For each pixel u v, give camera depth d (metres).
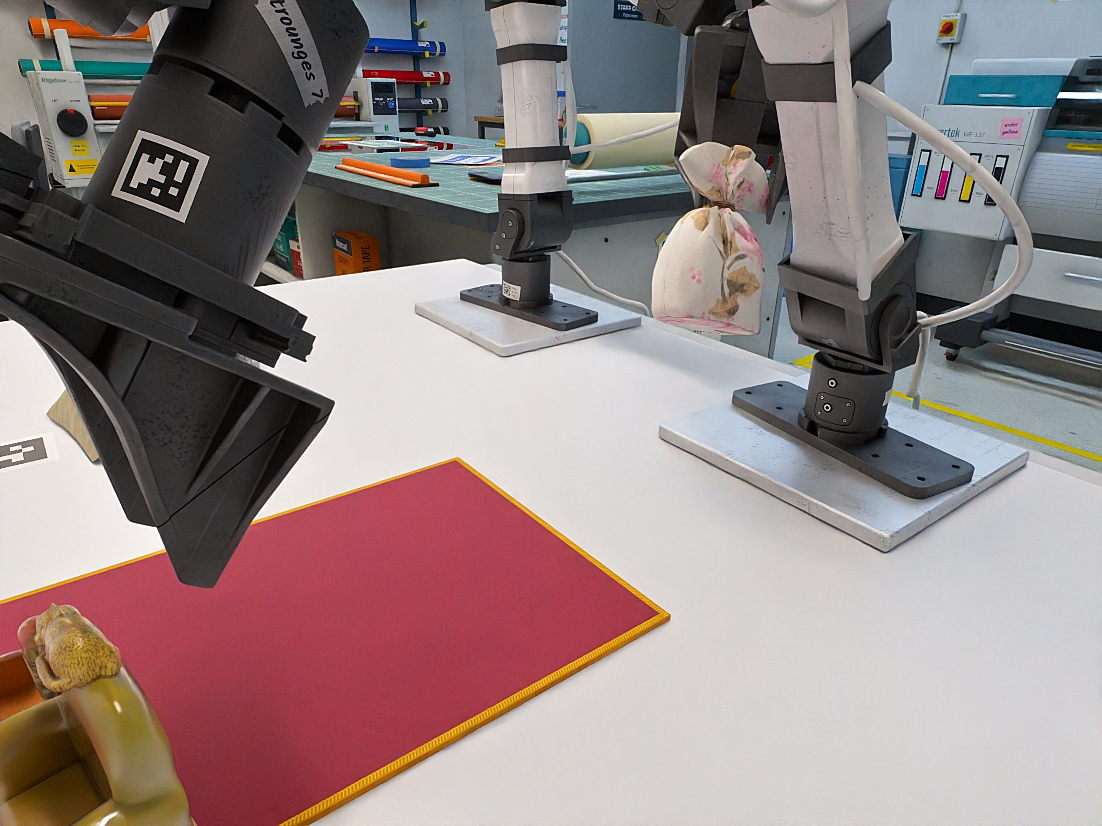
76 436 0.596
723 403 0.662
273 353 0.275
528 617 0.406
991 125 2.948
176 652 0.377
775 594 0.434
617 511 0.516
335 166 2.065
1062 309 3.296
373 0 6.064
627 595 0.425
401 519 0.495
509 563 0.451
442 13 6.476
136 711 0.219
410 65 6.451
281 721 0.337
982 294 3.377
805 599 0.430
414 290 1.063
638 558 0.465
